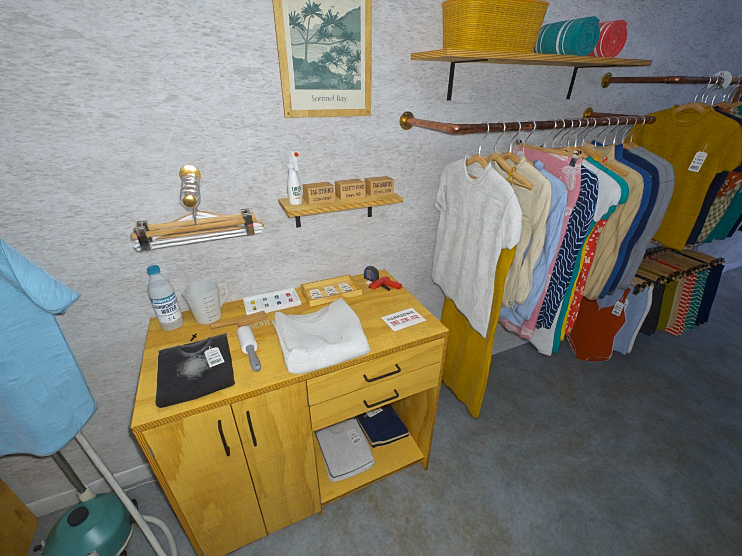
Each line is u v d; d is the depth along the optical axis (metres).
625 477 1.726
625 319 2.062
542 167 1.274
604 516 1.569
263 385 1.061
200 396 1.012
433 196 1.662
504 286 1.474
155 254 1.264
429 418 1.580
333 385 1.181
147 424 0.944
